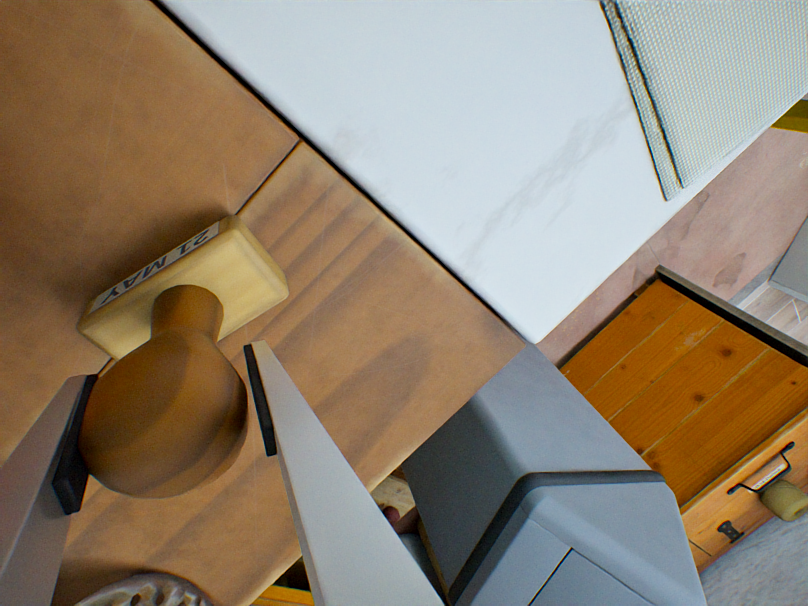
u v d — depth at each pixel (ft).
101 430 0.250
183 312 0.364
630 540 2.370
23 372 0.445
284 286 0.432
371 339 0.566
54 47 0.336
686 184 0.596
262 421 0.280
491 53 0.440
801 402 3.544
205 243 0.389
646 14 0.459
